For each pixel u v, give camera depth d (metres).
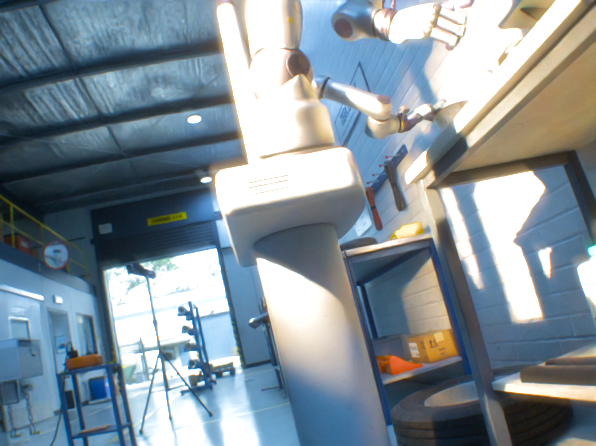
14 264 6.993
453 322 2.222
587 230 1.321
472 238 2.036
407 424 1.385
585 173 1.287
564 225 1.424
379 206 3.161
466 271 2.144
